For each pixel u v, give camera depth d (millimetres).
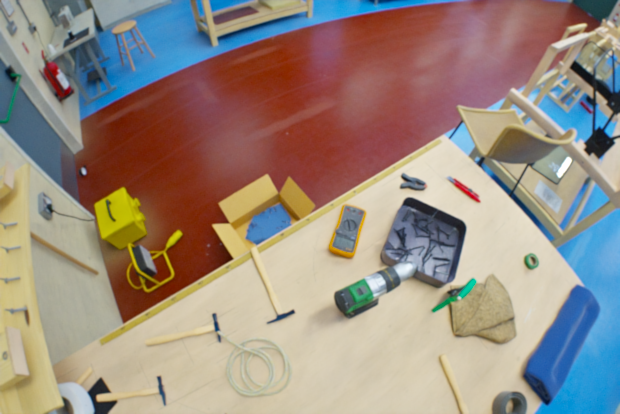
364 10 3674
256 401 657
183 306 780
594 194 2059
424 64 2916
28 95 1530
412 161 1065
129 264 1700
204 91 2588
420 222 928
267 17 3145
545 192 1737
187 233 1826
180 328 747
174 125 2348
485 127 1386
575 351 636
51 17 2266
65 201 1518
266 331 754
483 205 969
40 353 442
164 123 2365
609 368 1256
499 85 2824
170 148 2208
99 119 2440
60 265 1157
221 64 2836
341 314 781
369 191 991
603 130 1085
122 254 1733
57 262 1141
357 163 2135
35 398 387
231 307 785
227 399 655
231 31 3036
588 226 1347
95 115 2477
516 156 1149
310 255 871
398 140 2269
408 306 790
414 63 2913
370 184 1004
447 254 869
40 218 1144
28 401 379
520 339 720
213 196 1973
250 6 3277
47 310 888
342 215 900
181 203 1942
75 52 2597
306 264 856
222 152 2179
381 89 2619
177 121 2373
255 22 3114
